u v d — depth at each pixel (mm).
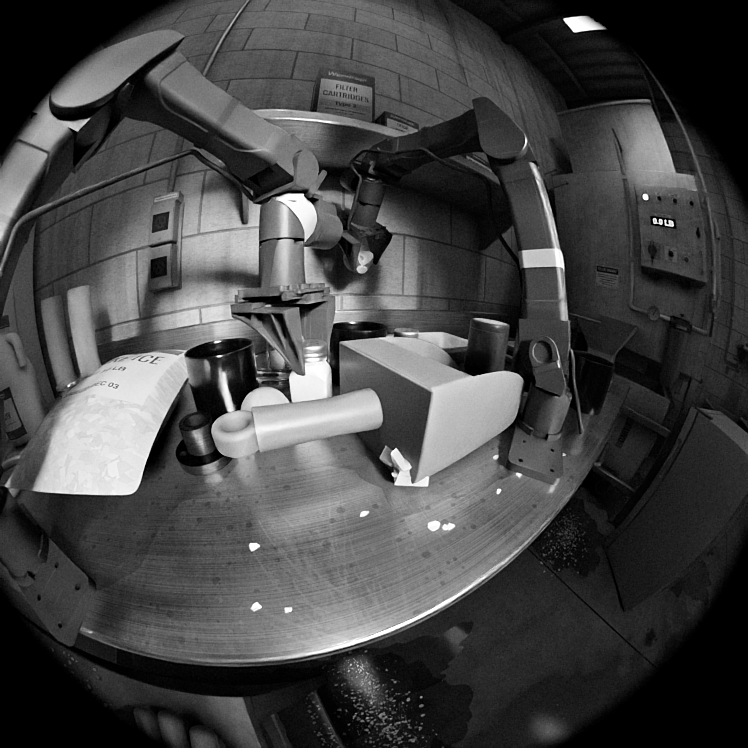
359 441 259
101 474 90
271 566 114
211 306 529
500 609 482
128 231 335
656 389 700
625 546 380
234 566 107
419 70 370
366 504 176
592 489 922
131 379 186
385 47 277
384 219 620
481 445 245
